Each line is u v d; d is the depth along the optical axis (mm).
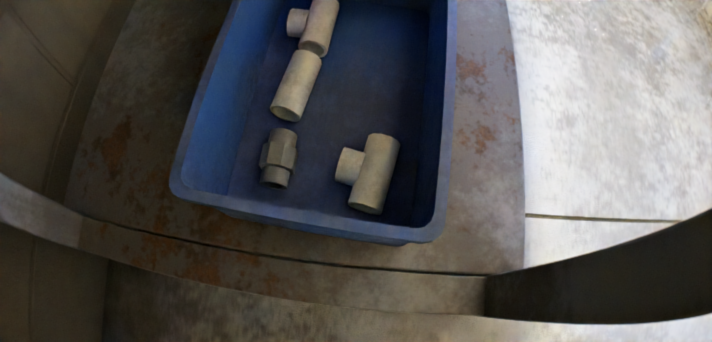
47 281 375
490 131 415
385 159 366
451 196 390
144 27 468
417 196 361
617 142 631
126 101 427
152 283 541
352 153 370
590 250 561
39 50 339
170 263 363
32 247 350
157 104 425
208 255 367
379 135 374
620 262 155
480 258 368
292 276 362
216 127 339
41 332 336
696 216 101
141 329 512
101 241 367
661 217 577
